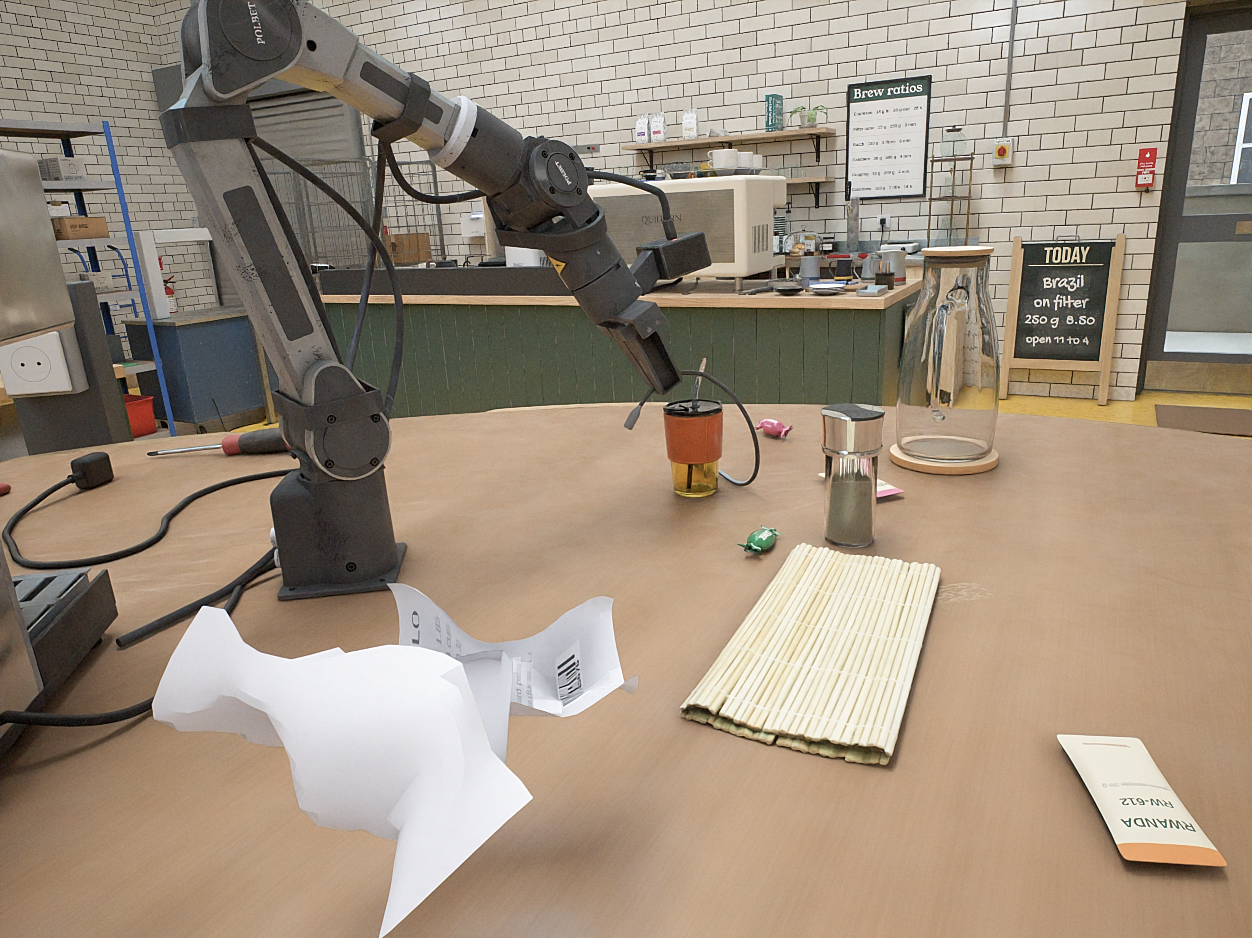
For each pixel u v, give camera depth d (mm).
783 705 472
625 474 921
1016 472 862
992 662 517
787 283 3445
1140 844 358
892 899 347
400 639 389
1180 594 590
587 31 6107
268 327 599
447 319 4132
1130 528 707
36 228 513
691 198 3410
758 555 692
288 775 445
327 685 282
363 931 345
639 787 422
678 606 611
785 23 5436
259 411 6057
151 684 542
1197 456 882
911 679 488
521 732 472
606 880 365
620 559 698
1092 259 4926
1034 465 880
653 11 5831
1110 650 524
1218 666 501
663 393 796
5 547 798
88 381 1215
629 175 3549
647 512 803
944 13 4991
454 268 3996
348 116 7285
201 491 920
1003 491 809
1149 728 447
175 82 7970
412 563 712
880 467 900
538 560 705
